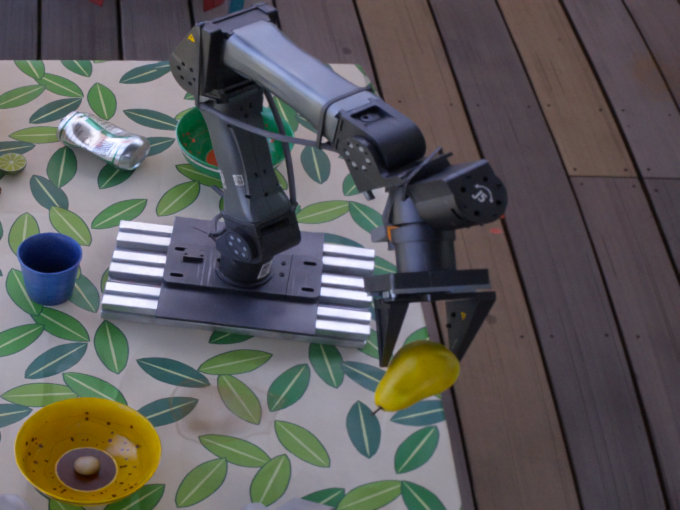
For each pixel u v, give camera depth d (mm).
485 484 2290
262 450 1522
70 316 1655
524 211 2742
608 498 2261
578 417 2383
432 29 3157
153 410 1560
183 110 1910
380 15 3189
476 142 2900
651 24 3212
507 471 2308
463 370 2462
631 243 2686
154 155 1847
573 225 2716
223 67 1383
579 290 2594
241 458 1515
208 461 1512
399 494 1481
